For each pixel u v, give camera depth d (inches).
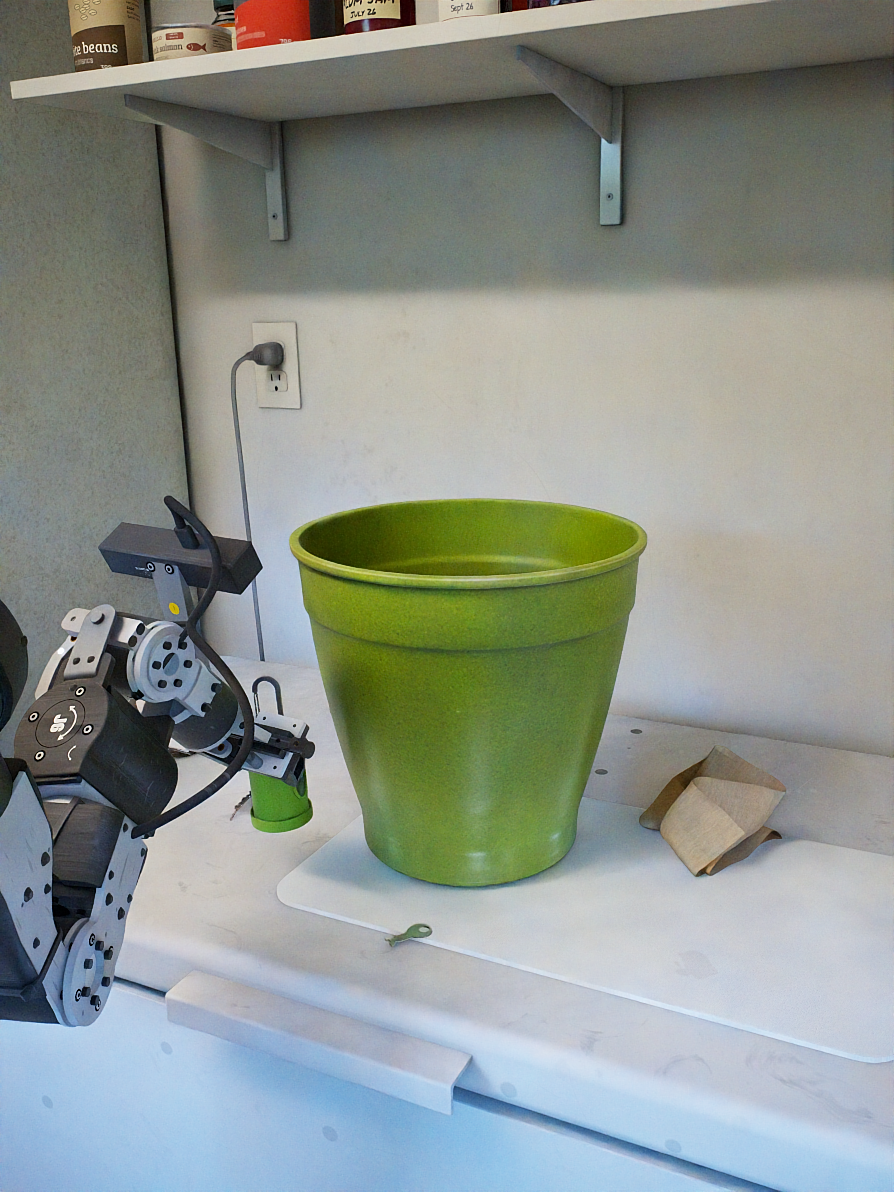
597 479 52.17
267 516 61.26
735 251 46.85
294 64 40.43
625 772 44.70
